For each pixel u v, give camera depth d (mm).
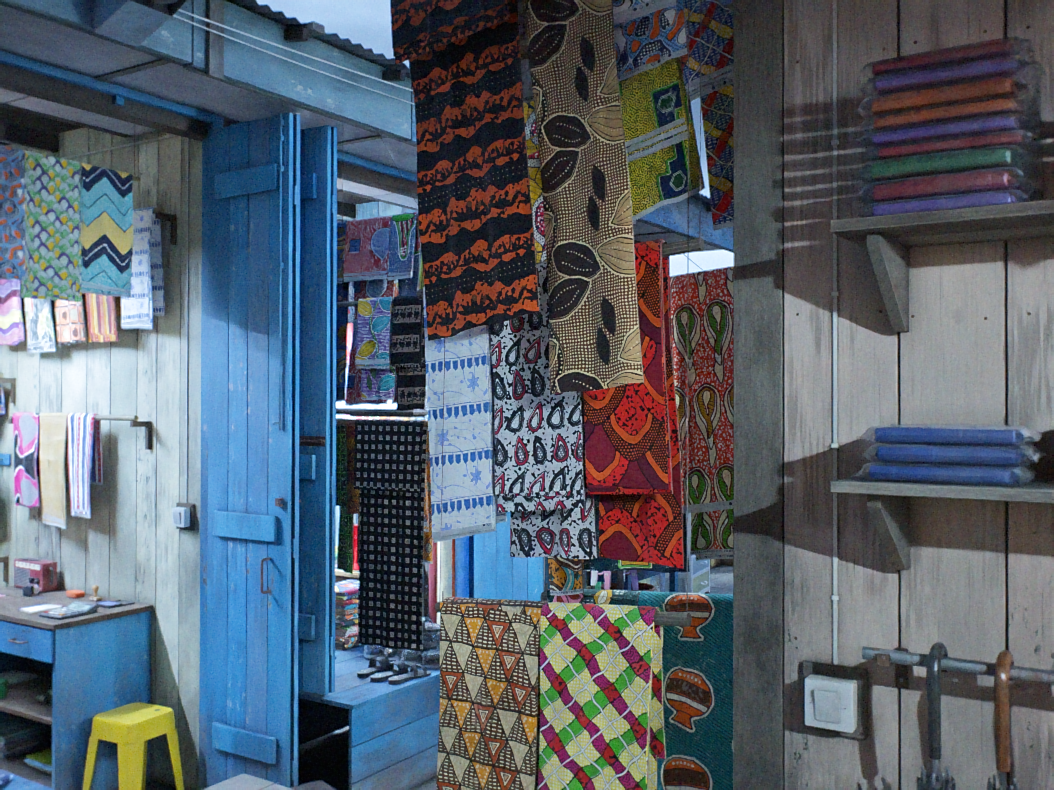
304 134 4585
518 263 1994
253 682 4417
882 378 1842
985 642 1746
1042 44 1709
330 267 4556
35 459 5258
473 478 2188
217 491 4557
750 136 1979
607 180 1907
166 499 4888
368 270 4696
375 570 4576
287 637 4306
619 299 1871
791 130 1936
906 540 1790
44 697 4795
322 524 4512
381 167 5619
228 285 4529
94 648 4674
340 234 4814
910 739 1810
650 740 1953
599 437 2019
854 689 1829
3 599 5047
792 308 1932
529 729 2048
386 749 4651
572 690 2000
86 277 4477
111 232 4553
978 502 1754
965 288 1768
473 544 6731
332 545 4537
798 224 1927
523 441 2121
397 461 4474
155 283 4868
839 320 1884
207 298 4651
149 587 4949
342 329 4827
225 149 4547
